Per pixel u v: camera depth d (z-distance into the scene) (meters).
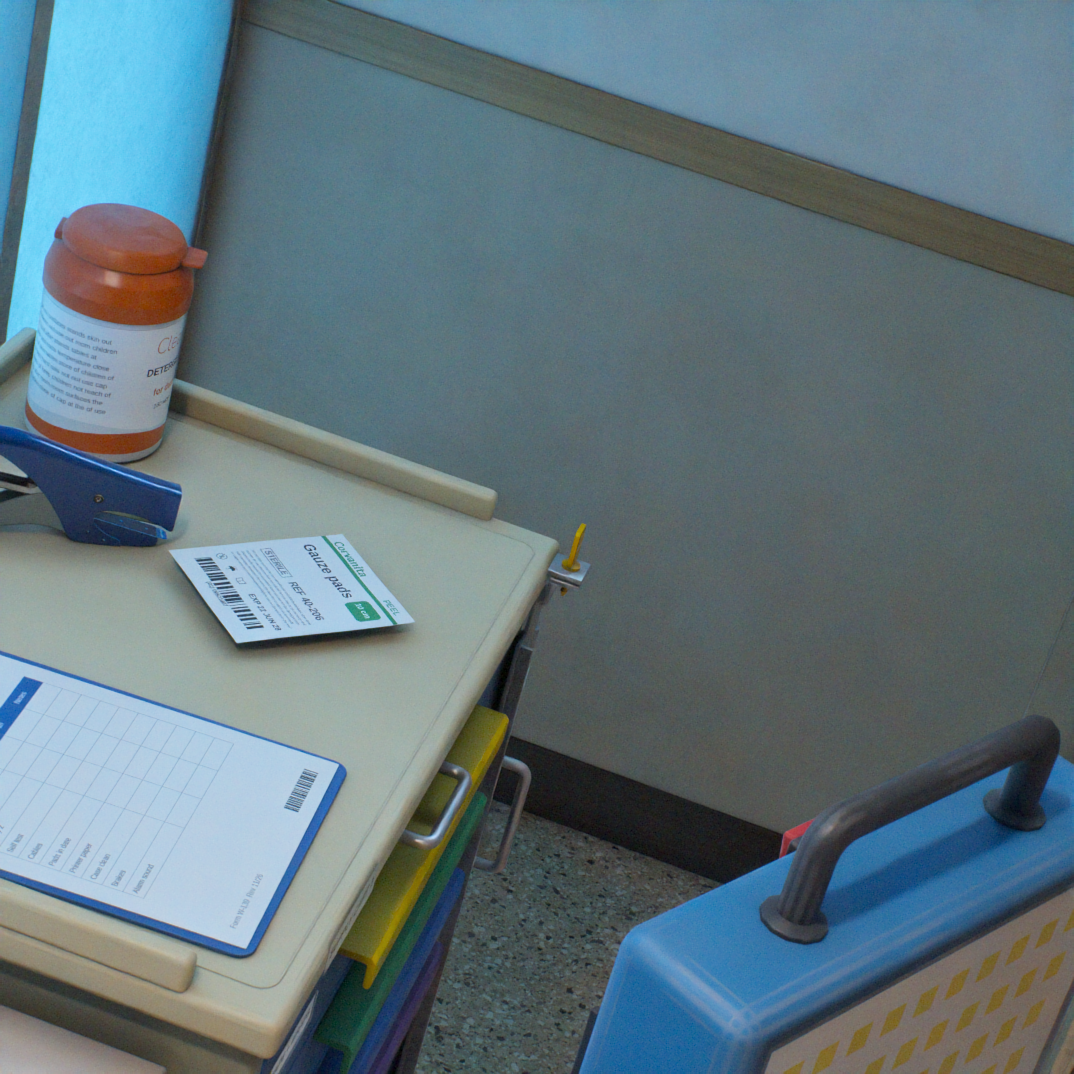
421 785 1.802
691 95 2.847
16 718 1.744
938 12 2.737
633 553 3.111
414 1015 2.110
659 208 2.911
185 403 2.162
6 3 2.274
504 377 3.054
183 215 2.987
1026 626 3.016
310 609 1.929
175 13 2.725
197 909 1.619
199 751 1.761
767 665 3.129
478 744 2.003
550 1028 2.962
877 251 2.866
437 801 1.926
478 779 1.978
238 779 1.744
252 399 3.158
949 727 3.100
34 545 1.940
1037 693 3.050
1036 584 2.989
